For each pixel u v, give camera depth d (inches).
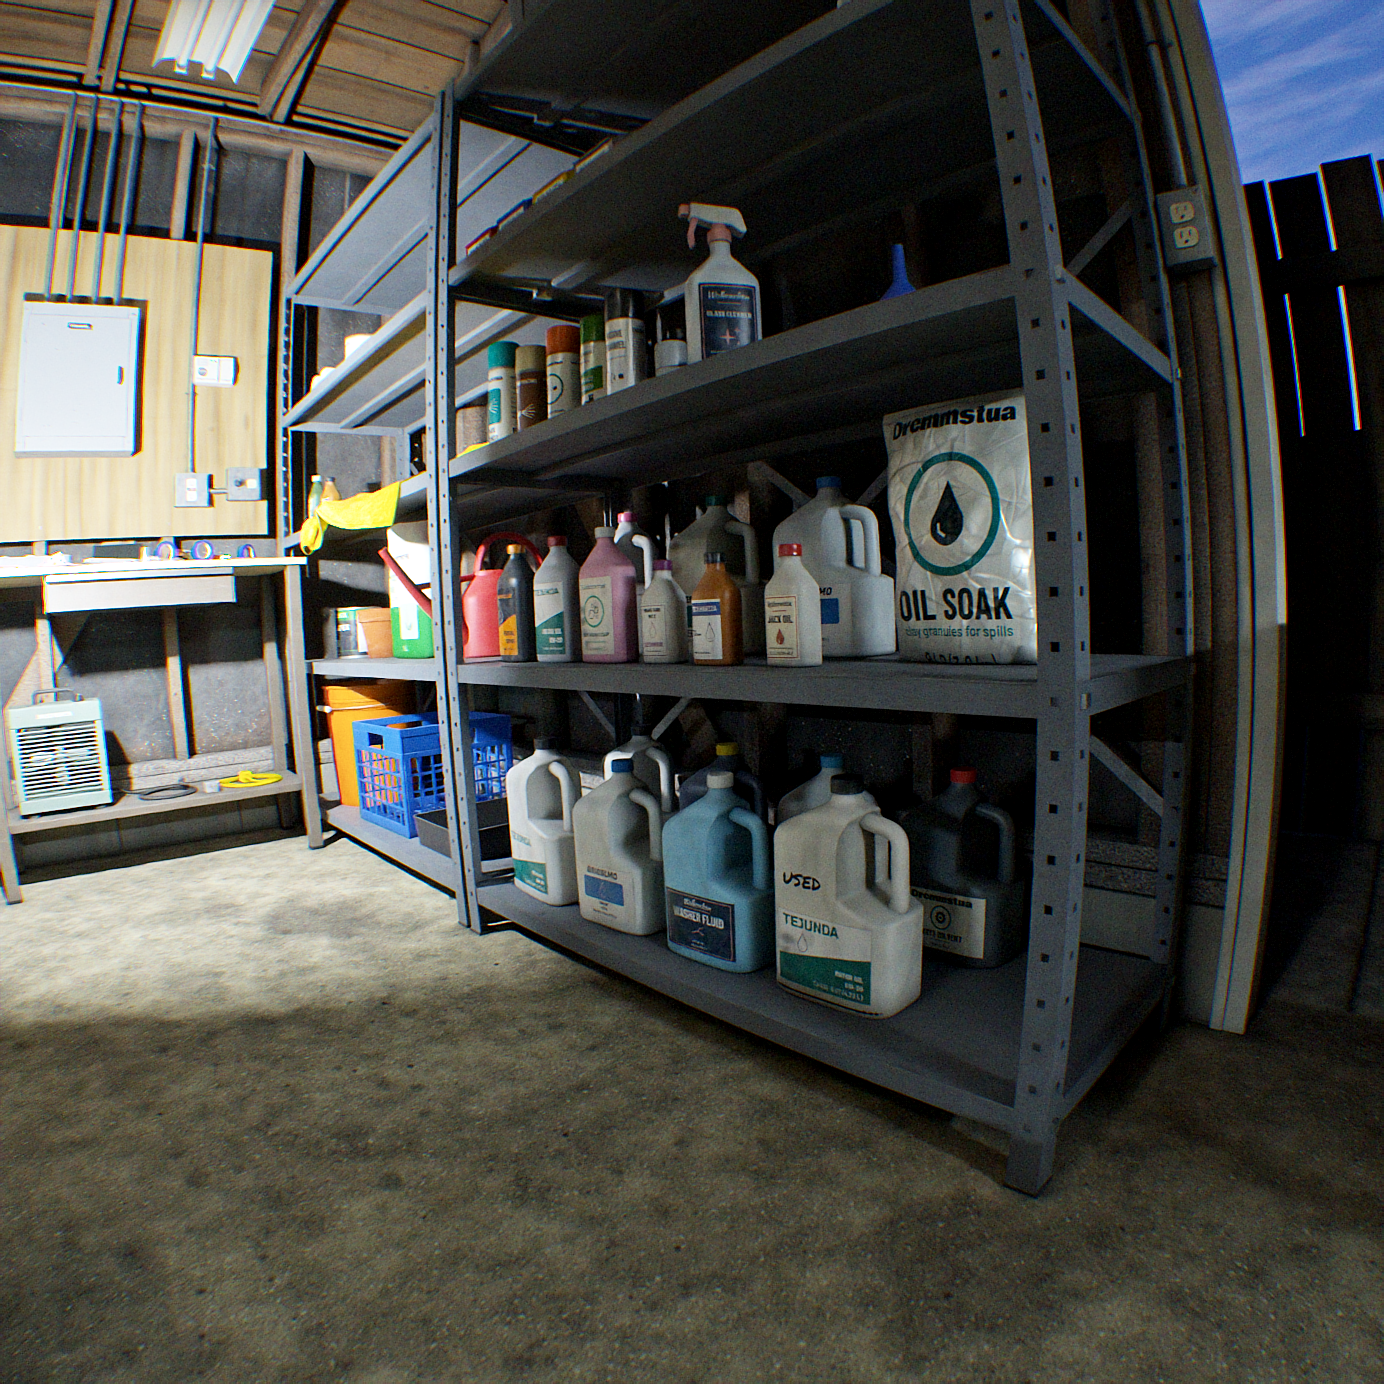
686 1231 29.42
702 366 39.15
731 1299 25.48
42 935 58.55
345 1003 50.41
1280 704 38.11
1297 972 45.14
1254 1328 19.97
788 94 37.40
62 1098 35.31
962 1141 34.09
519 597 59.01
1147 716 42.90
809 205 50.72
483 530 100.08
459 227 82.32
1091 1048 33.99
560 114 61.26
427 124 60.21
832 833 40.13
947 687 31.28
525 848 60.25
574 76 56.61
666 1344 23.35
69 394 75.10
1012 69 25.04
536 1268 27.18
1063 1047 29.30
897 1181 31.74
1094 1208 28.04
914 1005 40.43
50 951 55.31
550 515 88.29
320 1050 43.90
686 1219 30.18
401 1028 47.25
